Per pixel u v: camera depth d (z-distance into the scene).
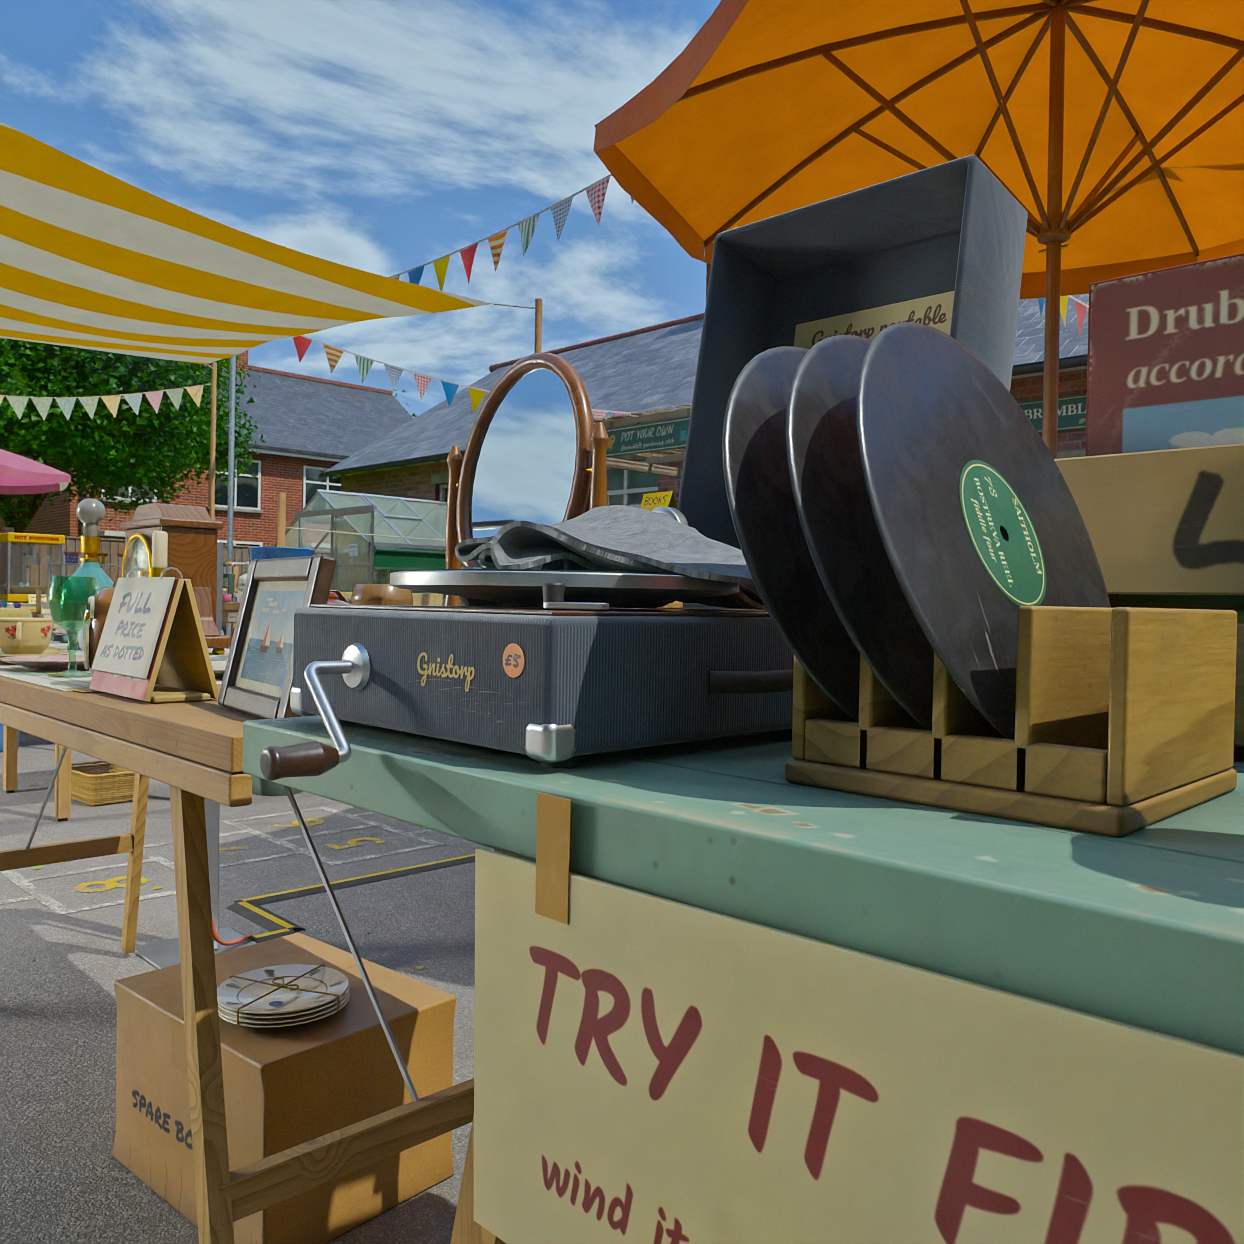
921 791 0.480
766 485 0.539
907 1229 0.362
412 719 0.633
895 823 0.440
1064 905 0.330
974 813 0.465
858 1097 0.377
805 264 1.094
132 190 4.399
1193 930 0.303
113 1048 1.902
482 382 19.325
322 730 0.710
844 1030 0.381
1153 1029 0.310
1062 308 6.525
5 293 5.546
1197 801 0.486
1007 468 0.574
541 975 0.505
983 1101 0.342
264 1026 1.342
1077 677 0.484
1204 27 2.735
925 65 2.960
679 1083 0.440
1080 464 0.706
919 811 0.467
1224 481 0.642
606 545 0.729
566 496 1.244
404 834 3.675
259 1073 1.263
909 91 3.068
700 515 1.054
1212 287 0.678
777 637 0.681
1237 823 0.452
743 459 0.533
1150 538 0.673
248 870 3.159
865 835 0.416
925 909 0.364
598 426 1.204
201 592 1.902
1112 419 0.723
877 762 0.503
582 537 0.733
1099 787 0.428
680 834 0.448
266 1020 1.352
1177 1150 0.300
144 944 2.449
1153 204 3.476
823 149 3.286
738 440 0.535
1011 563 0.533
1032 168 3.400
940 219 0.966
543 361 1.300
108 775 4.069
